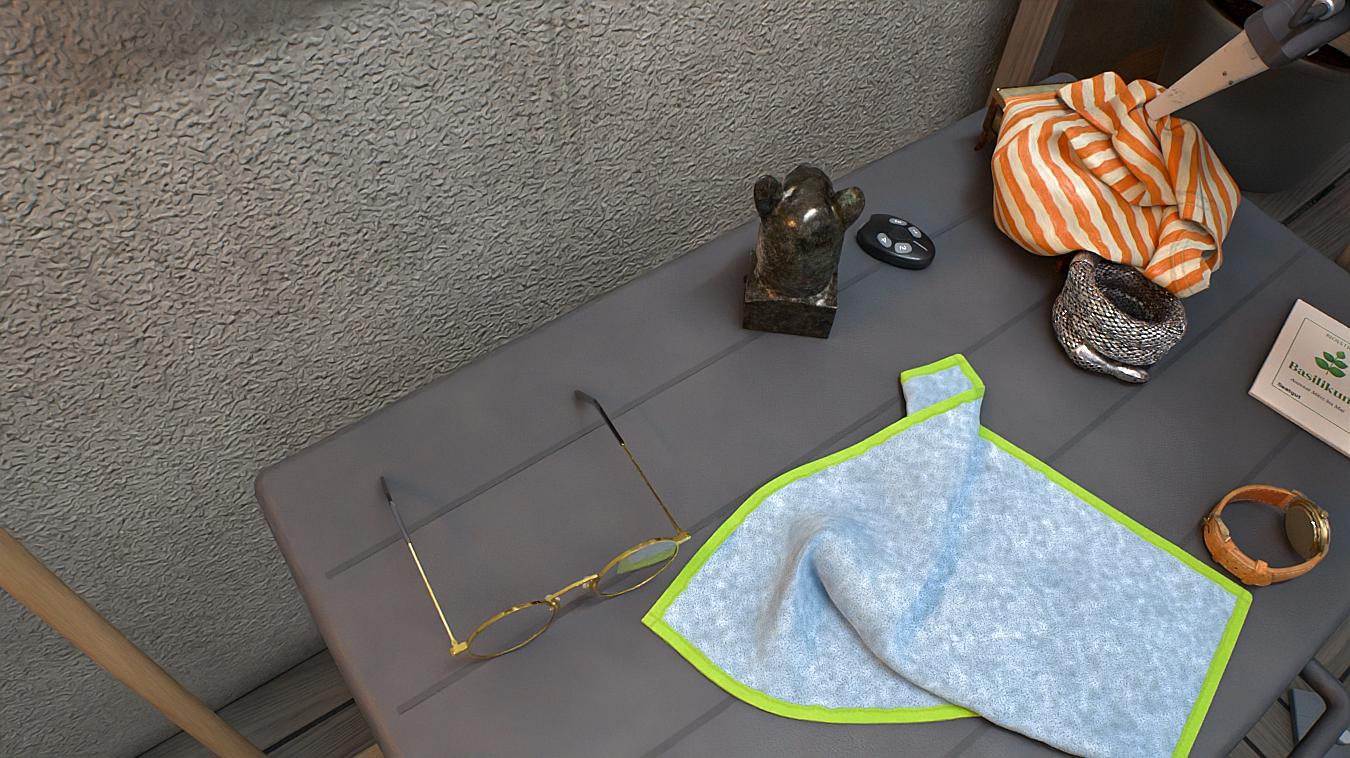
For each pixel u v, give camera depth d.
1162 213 0.565
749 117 0.771
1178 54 0.809
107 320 0.520
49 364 0.513
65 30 0.393
